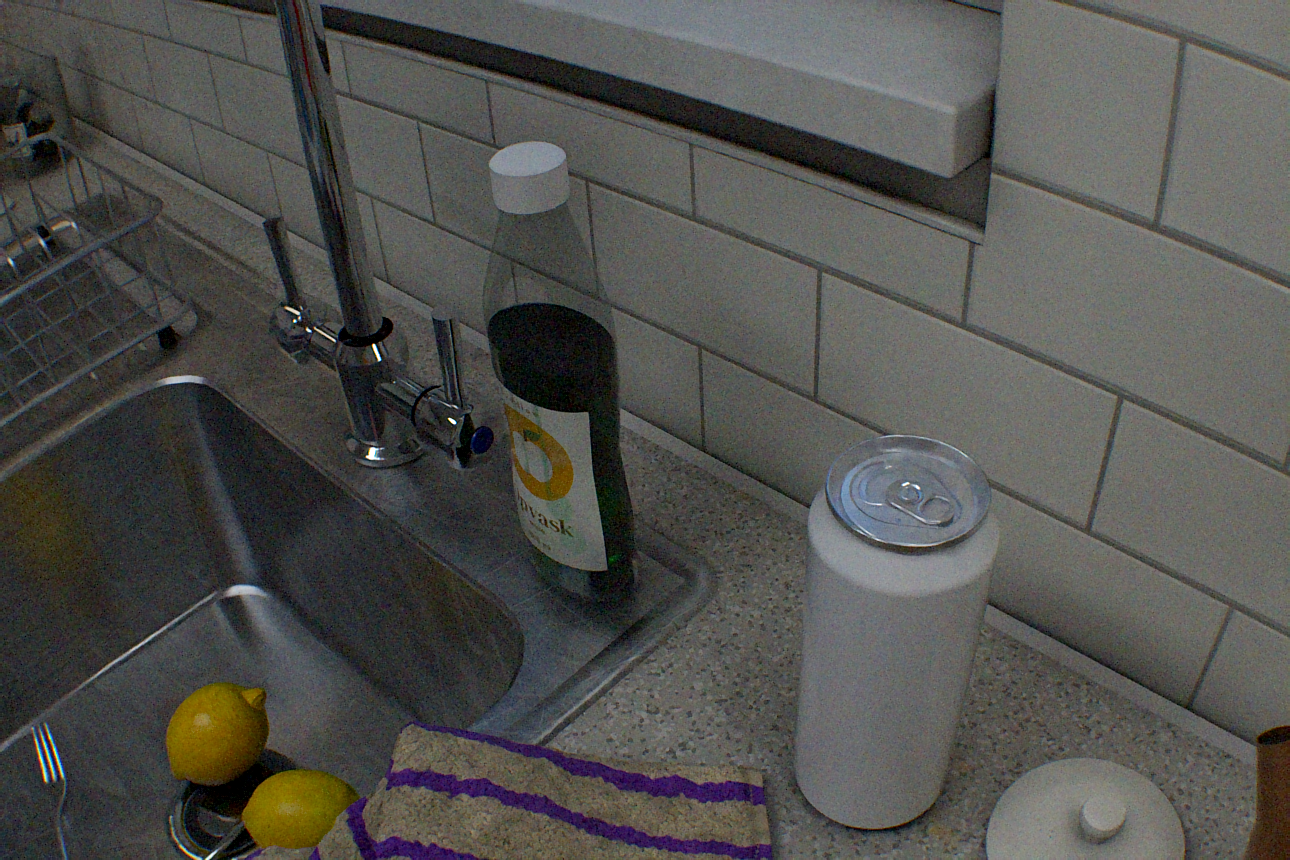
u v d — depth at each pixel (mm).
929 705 389
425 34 633
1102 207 388
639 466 637
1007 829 428
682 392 625
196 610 815
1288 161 323
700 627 542
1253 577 415
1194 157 350
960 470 378
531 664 527
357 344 639
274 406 697
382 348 610
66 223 947
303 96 519
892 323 492
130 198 975
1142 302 396
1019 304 438
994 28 458
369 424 633
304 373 723
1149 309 395
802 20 468
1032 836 419
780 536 588
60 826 640
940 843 440
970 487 370
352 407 631
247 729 666
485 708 637
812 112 434
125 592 764
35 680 720
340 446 662
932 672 377
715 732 493
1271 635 420
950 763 471
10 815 656
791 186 492
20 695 712
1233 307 368
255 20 752
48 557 704
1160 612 461
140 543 763
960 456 378
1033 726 482
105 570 745
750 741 488
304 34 499
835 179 475
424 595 621
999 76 390
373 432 637
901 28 458
